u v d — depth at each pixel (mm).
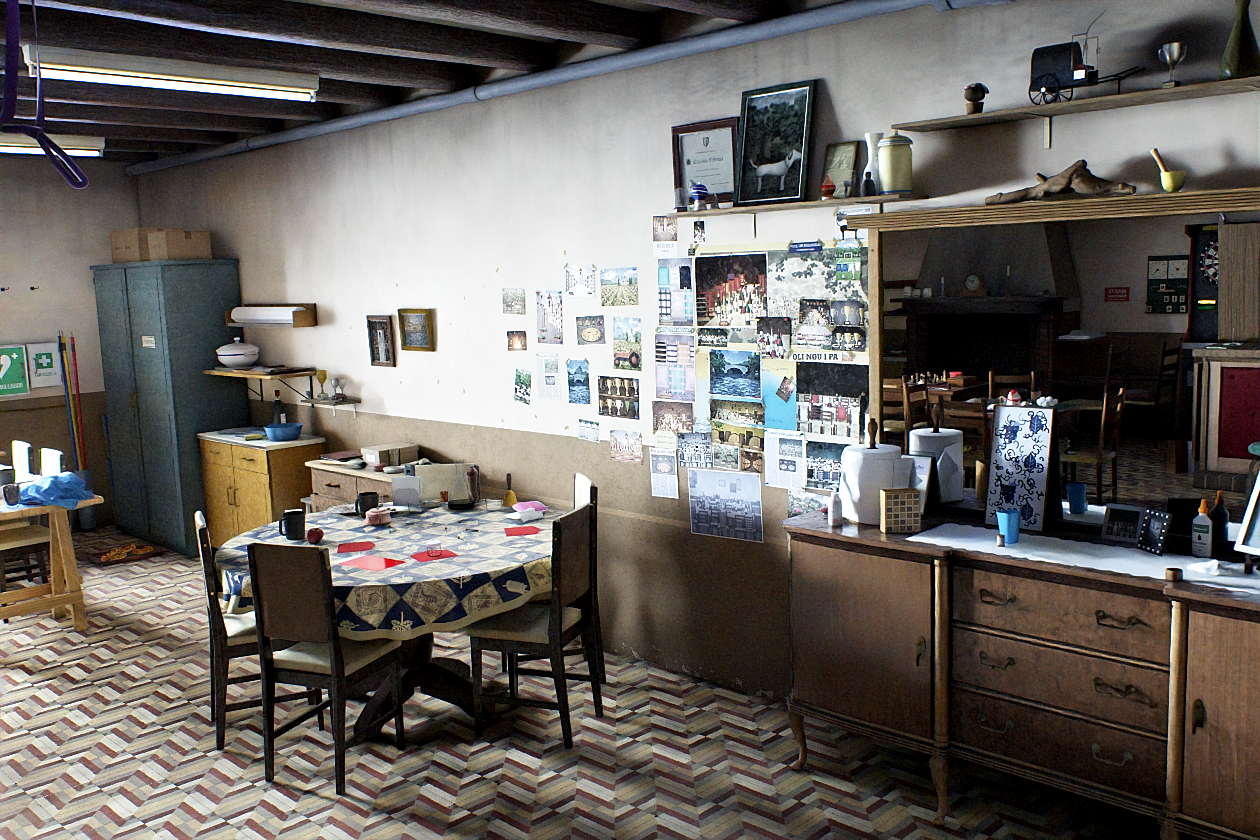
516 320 5659
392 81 5371
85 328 8513
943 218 3826
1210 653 2981
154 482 7803
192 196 8065
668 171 4819
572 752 4309
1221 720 2980
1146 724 3164
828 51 4187
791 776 4040
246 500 7121
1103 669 3233
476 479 5365
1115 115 3485
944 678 3578
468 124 5743
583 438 5407
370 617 3995
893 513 3728
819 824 3686
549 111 5302
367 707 4555
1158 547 3336
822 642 3887
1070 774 3345
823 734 4392
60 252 8349
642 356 5063
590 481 4951
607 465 5312
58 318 8371
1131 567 3227
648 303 4997
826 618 3862
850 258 4225
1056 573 3286
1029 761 3433
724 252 4654
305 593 3967
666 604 5144
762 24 4277
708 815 3774
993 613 3459
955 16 3817
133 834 3779
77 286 8451
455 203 5898
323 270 6914
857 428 4295
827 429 4394
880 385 4109
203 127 6712
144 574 7215
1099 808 3724
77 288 8452
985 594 3467
